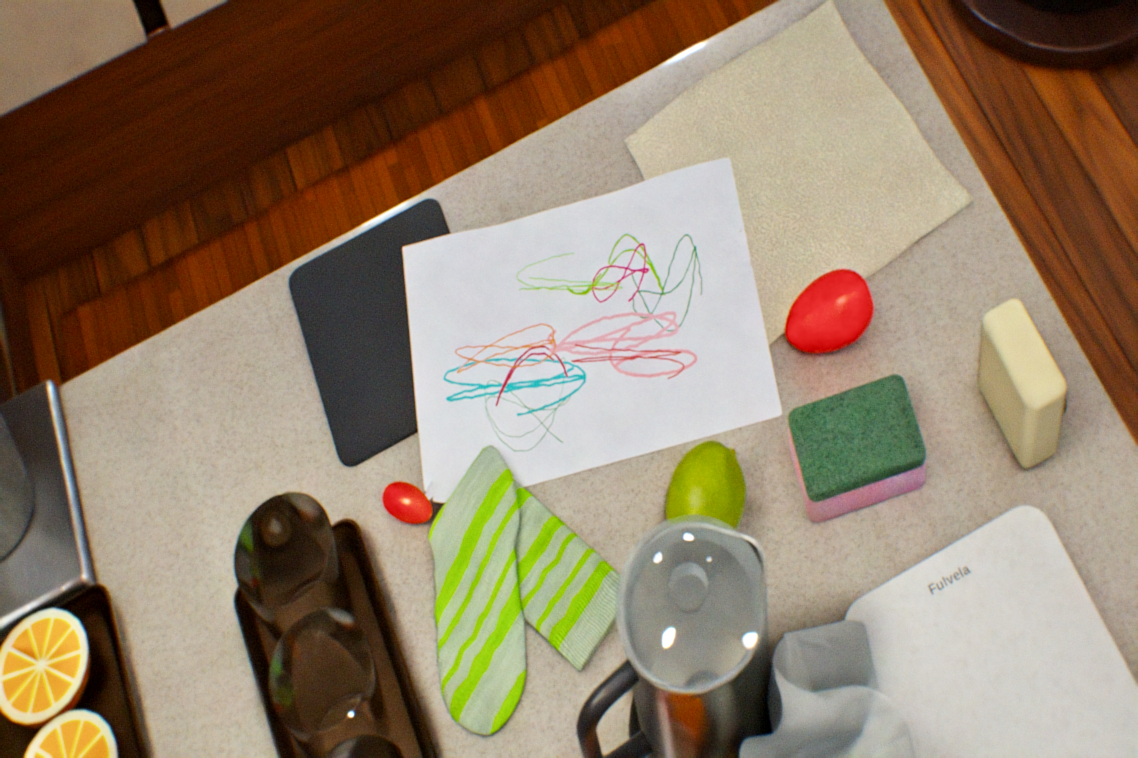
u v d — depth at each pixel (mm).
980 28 2507
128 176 2544
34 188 2486
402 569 1286
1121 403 2216
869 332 1318
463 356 1361
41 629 1266
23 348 2459
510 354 1358
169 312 2523
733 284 1354
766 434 1291
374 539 1302
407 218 1436
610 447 1306
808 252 1358
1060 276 2318
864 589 1220
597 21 2663
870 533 1239
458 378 1351
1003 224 1345
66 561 1309
